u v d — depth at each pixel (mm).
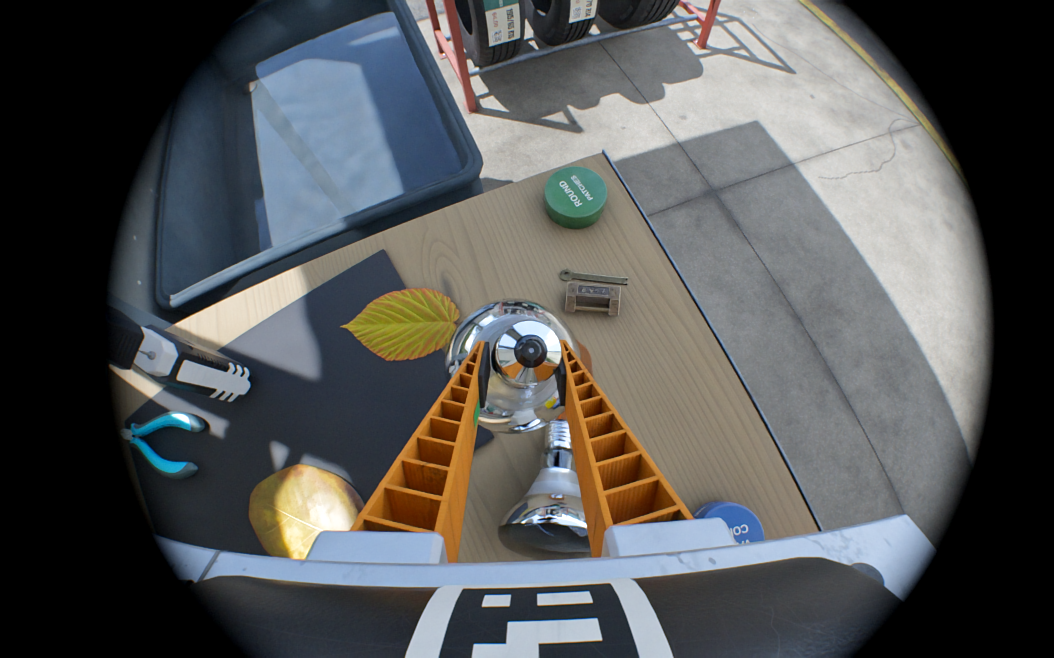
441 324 357
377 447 325
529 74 1697
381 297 368
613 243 389
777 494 313
